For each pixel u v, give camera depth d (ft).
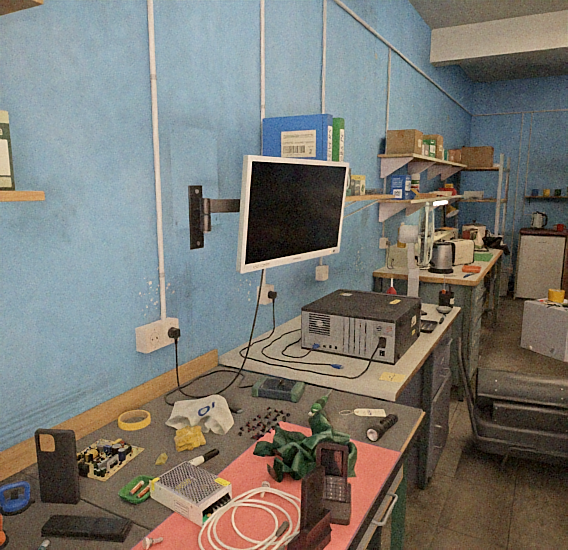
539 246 19.957
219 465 3.865
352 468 3.777
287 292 7.720
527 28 13.145
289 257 4.721
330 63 8.388
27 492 3.366
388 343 5.825
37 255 3.881
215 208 4.696
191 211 5.442
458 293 10.694
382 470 3.793
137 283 4.860
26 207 3.765
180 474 3.500
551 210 21.112
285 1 6.895
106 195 4.429
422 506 7.394
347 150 9.408
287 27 7.007
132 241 4.754
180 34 5.091
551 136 20.689
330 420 4.606
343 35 8.769
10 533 3.109
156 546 2.993
